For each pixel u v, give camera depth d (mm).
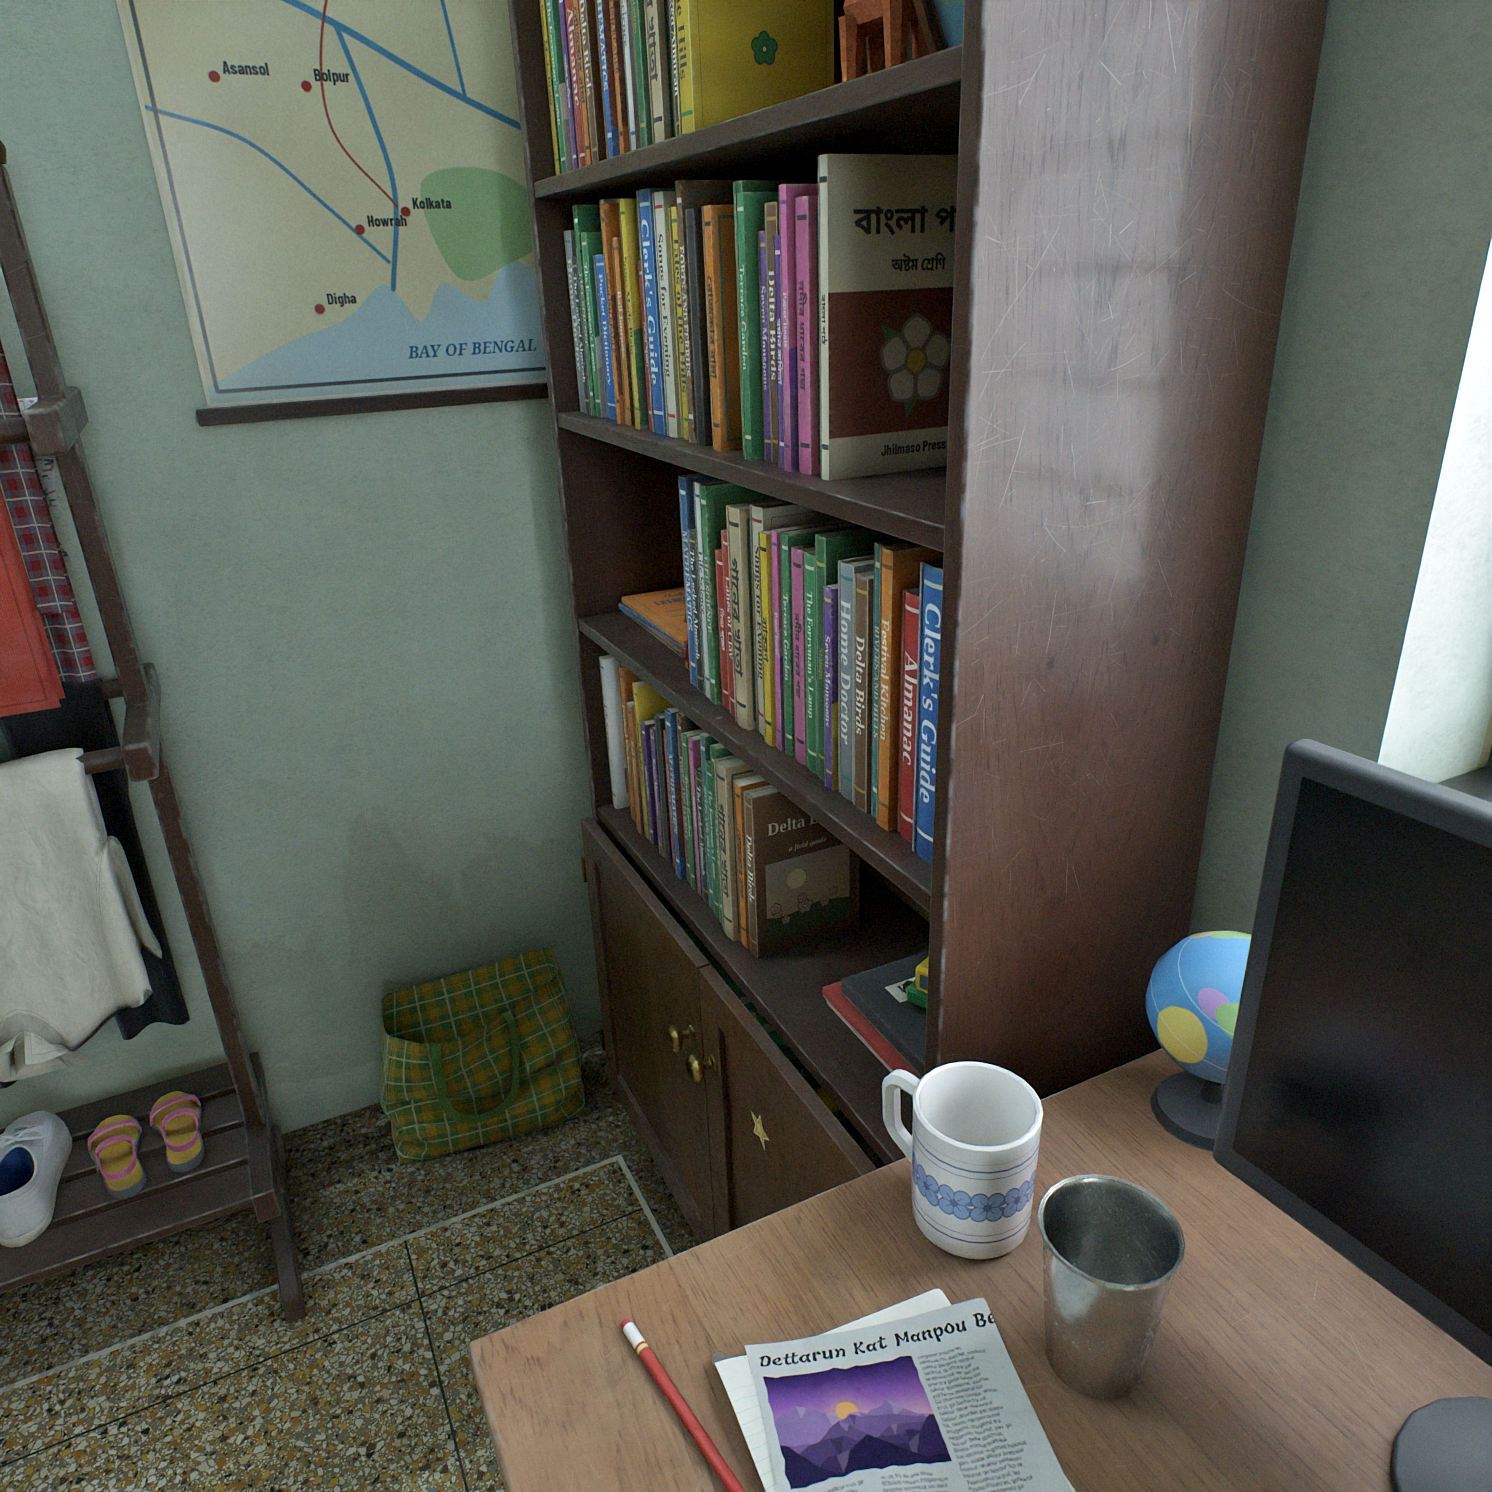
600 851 1592
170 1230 1423
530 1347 636
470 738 1774
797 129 785
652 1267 685
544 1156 1800
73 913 1262
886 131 816
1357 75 684
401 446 1572
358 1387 1433
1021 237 632
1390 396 707
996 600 718
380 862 1779
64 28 1253
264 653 1587
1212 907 939
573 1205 1702
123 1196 1464
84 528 1228
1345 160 702
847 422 868
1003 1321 641
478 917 1895
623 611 1547
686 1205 1567
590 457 1458
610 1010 1753
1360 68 681
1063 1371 599
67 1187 1489
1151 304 690
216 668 1565
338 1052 1864
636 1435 585
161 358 1406
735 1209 1382
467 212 1501
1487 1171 490
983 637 724
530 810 1868
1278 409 782
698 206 1022
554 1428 591
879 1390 600
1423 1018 499
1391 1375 601
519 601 1731
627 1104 1774
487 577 1695
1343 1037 539
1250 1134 605
